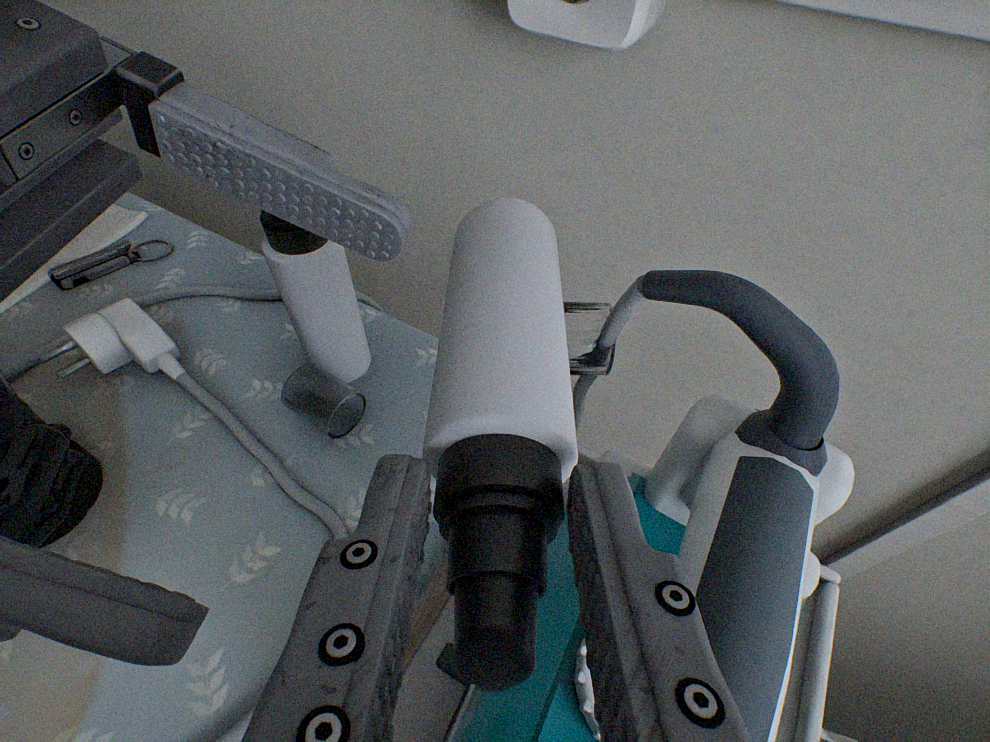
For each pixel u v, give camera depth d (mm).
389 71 373
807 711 227
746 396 411
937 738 632
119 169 145
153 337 311
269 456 279
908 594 474
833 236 294
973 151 237
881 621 525
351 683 63
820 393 129
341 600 73
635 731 60
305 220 149
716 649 103
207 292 364
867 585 496
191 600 94
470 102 356
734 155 291
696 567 121
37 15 114
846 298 314
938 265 276
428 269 512
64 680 215
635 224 355
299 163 138
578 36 250
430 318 572
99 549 250
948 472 362
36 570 79
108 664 220
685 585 78
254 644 227
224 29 430
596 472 102
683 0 254
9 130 108
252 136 137
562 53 302
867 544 440
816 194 283
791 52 246
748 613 107
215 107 137
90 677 216
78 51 116
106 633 78
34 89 110
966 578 423
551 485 109
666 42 270
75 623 77
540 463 110
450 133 383
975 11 199
